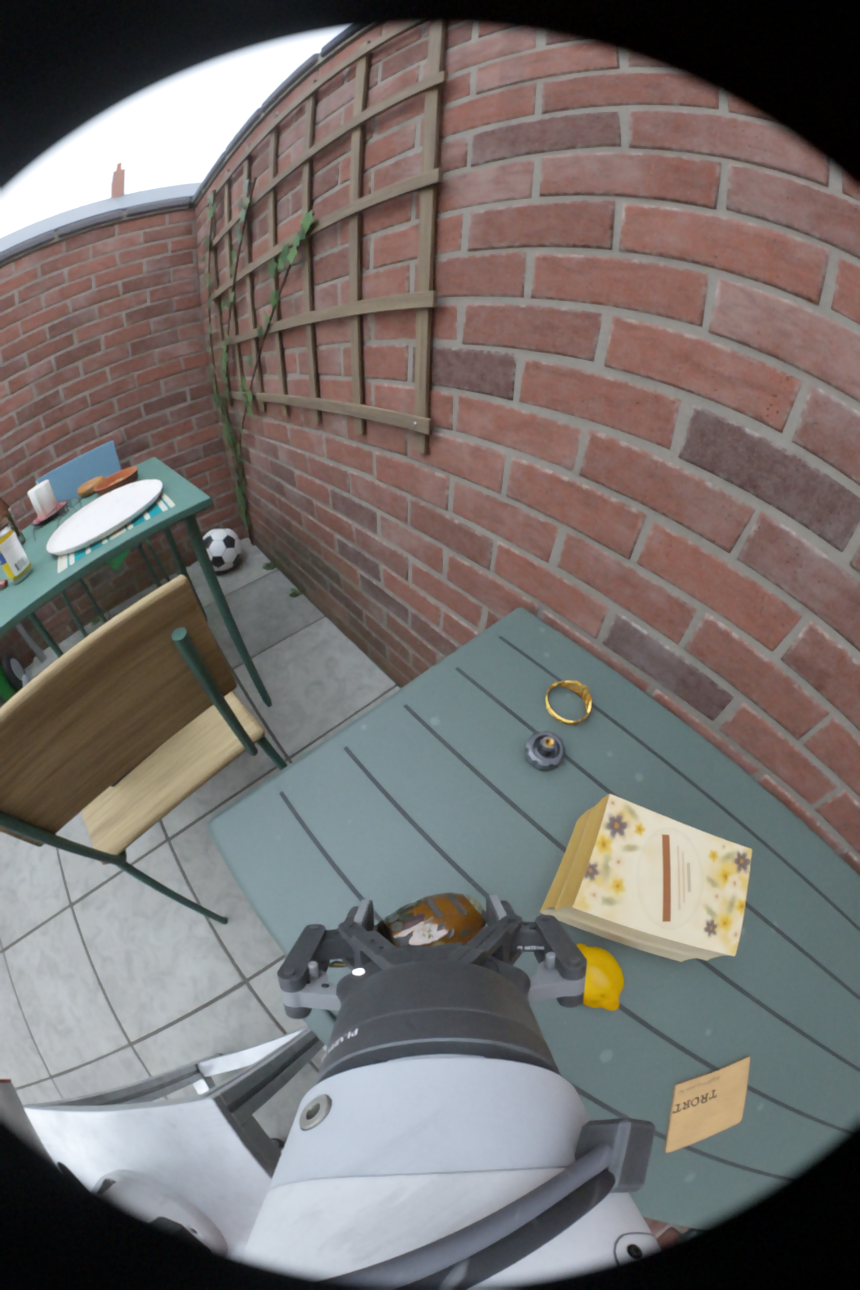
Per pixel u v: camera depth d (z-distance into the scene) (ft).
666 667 1.528
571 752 1.362
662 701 1.625
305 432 2.837
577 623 1.833
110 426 3.309
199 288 2.860
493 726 1.438
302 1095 1.350
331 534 3.439
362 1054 0.194
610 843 0.873
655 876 0.798
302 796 1.209
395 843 1.120
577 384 1.156
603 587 1.606
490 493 1.823
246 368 3.032
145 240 1.762
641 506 1.266
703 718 1.476
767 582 0.994
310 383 2.317
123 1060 1.103
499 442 1.597
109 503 2.133
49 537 1.919
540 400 1.315
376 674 4.136
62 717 0.819
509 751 1.365
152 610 0.964
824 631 0.864
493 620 2.334
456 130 0.503
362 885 1.018
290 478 3.535
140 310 2.514
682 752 1.349
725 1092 0.375
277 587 5.156
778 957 0.693
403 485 2.282
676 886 0.771
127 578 4.820
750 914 0.847
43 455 2.737
